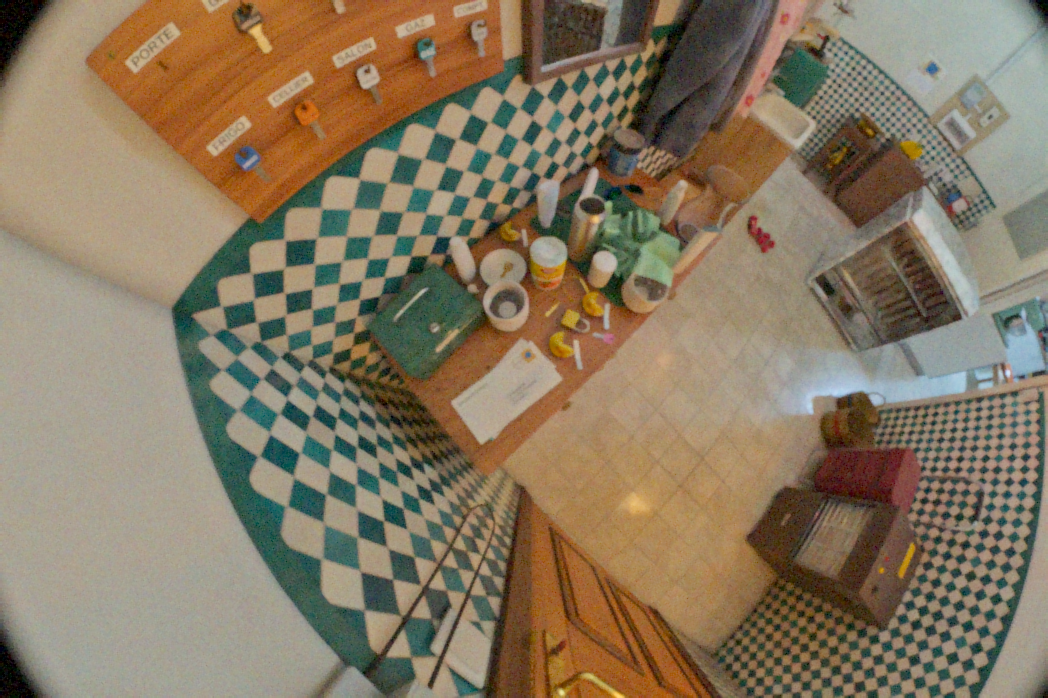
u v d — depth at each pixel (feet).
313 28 0.446
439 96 0.969
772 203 6.085
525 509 3.318
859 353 5.113
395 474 1.600
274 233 0.926
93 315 0.325
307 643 0.433
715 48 1.248
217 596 0.333
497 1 0.717
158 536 0.292
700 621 3.730
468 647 0.812
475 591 1.248
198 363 0.709
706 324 5.091
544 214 2.022
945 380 5.082
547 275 1.877
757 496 4.314
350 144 0.873
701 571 3.985
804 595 3.149
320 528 0.803
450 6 0.646
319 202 1.003
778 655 2.614
